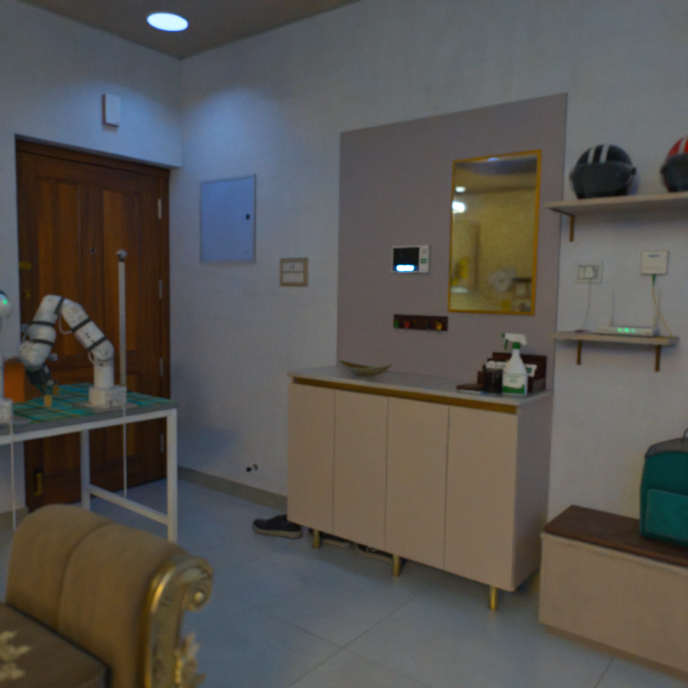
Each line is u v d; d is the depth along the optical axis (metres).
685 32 2.324
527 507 2.551
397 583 2.842
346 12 3.249
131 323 4.080
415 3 3.001
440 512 2.646
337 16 3.285
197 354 4.142
